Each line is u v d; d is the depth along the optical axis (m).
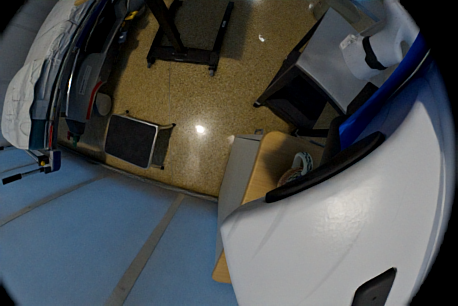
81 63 0.602
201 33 0.925
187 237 0.607
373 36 0.147
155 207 0.772
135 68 0.996
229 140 1.048
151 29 0.929
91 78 0.718
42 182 0.502
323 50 0.321
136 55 0.976
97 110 0.901
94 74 0.726
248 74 0.965
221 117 1.027
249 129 1.028
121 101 1.045
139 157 0.867
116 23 0.680
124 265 0.356
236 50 0.938
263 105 0.995
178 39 0.732
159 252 0.472
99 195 0.681
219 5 0.861
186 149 1.076
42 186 0.475
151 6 0.392
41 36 0.262
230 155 0.996
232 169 0.718
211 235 0.662
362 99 0.064
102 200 0.652
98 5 0.359
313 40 0.318
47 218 0.336
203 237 0.634
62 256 0.248
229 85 0.987
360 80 0.321
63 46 0.360
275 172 0.301
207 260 0.496
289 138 0.289
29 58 0.287
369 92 0.054
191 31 0.925
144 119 1.059
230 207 0.497
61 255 0.248
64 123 1.110
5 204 0.174
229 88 0.991
